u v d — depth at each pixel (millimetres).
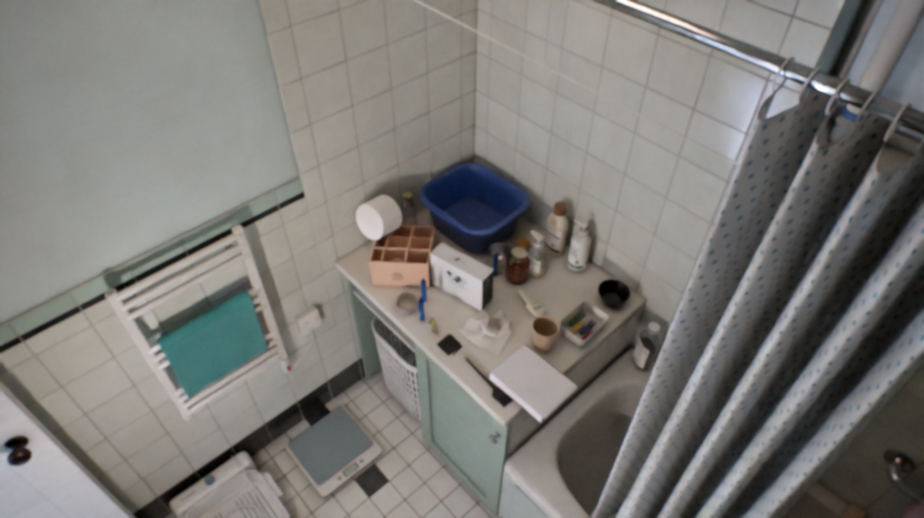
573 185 2085
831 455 1003
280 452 2526
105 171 1459
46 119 1306
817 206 899
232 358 1984
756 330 1156
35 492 1620
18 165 1316
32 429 1487
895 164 1353
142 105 1436
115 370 1790
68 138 1359
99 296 1621
